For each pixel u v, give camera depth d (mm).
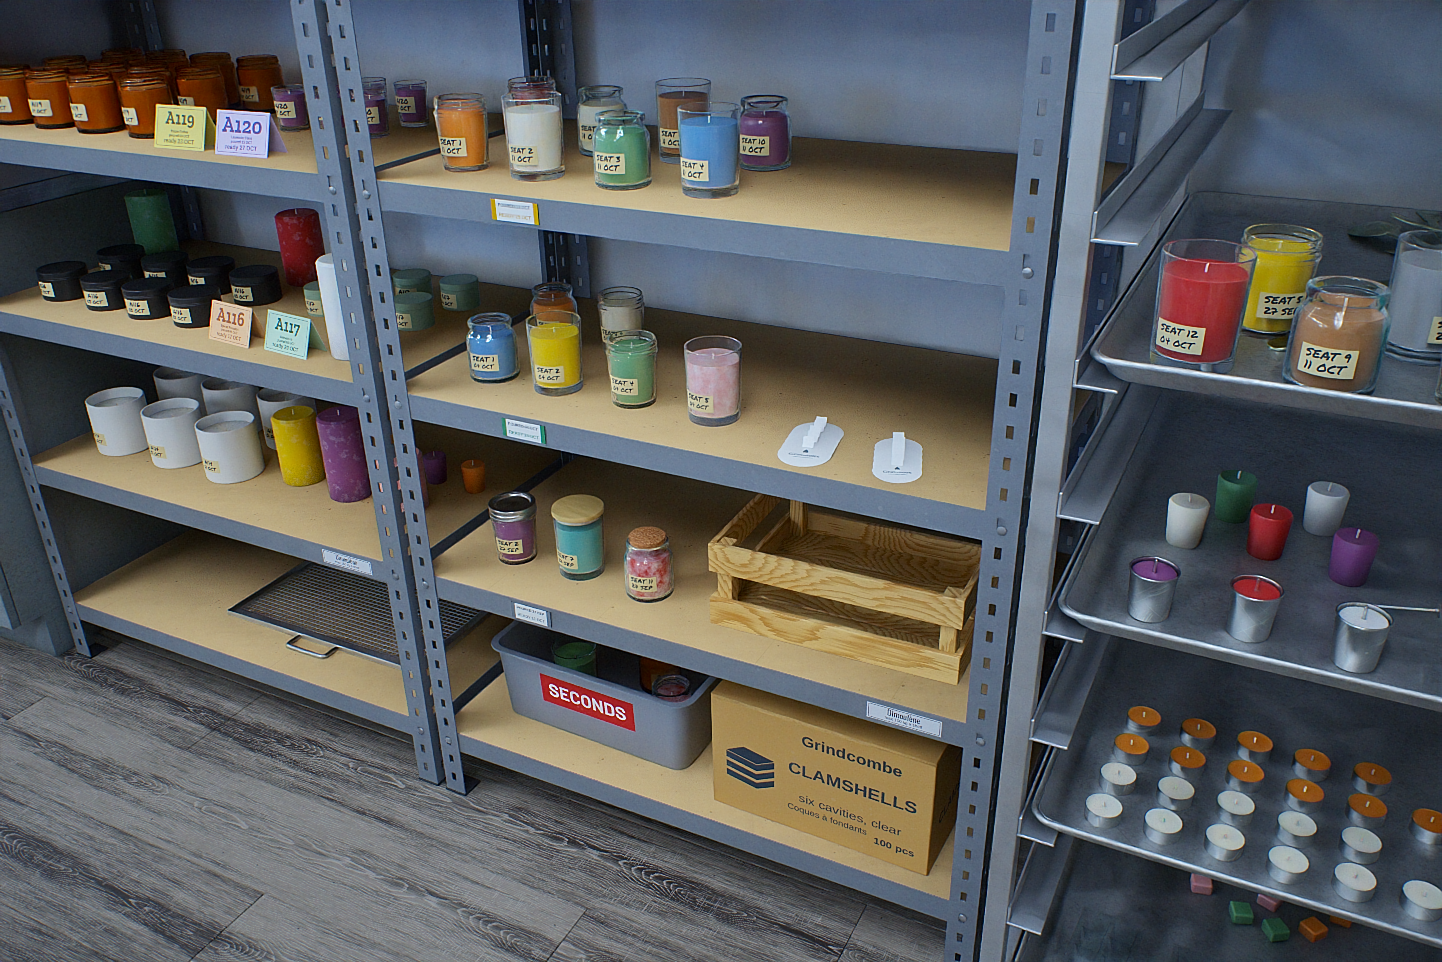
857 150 1688
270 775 2083
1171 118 1577
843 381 1718
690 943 1741
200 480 2145
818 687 1582
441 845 1925
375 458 1784
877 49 1713
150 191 2311
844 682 1579
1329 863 1215
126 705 2268
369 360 1705
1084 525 1834
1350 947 1436
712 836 1795
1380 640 1057
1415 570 1231
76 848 1932
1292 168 1537
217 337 1912
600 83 1935
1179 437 1527
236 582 2410
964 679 1581
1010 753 1225
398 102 1891
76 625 2379
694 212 1391
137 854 1918
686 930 1762
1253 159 1553
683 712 1817
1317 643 1118
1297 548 1274
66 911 1814
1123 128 1577
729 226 1360
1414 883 1169
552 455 2215
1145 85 1575
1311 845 1237
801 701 1606
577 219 1450
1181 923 1473
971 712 1485
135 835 1957
